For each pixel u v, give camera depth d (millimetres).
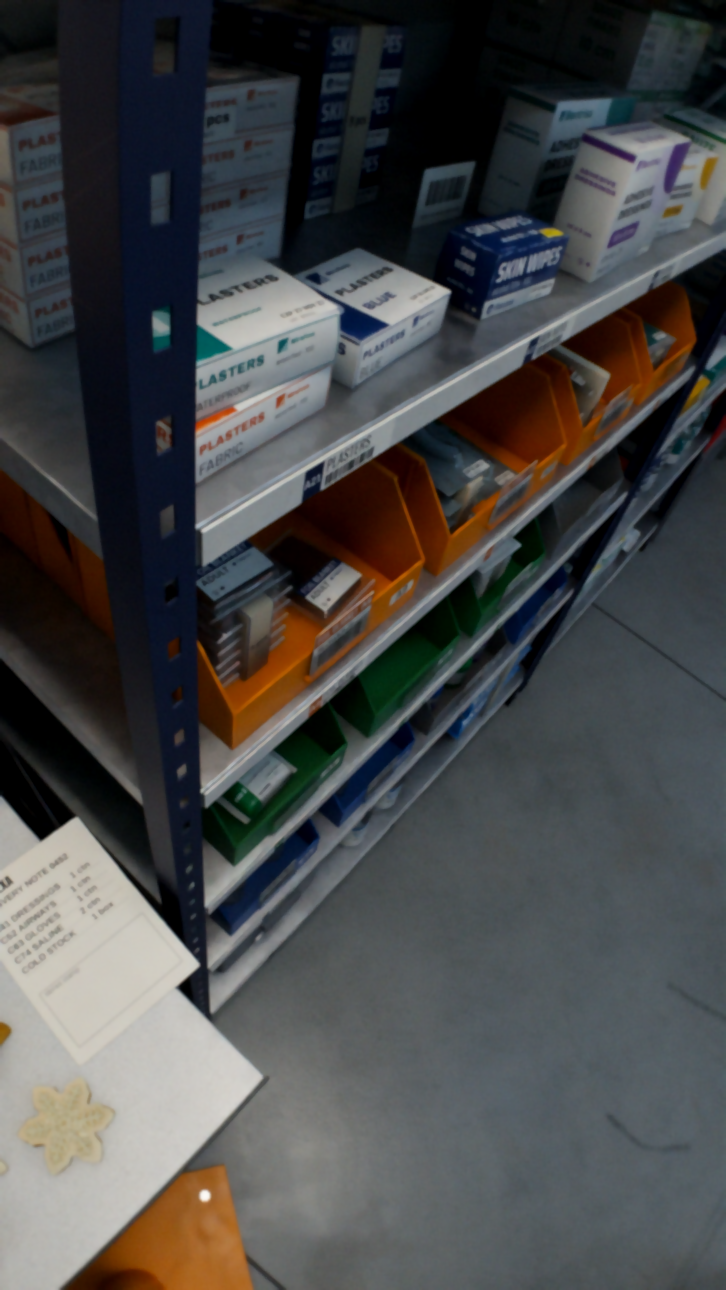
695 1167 1417
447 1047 1519
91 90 197
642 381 1078
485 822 1865
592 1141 1434
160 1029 667
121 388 277
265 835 900
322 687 694
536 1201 1346
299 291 401
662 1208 1357
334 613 744
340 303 471
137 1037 658
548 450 921
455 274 551
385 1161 1361
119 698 649
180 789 560
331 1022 1514
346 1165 1345
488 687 1732
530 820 1889
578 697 2160
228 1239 1217
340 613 737
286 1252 1228
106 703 644
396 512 720
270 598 621
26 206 377
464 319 557
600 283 652
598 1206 1351
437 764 1782
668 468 2050
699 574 2600
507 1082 1490
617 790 1987
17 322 438
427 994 1583
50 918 708
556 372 903
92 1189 570
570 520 1373
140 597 373
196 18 190
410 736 1319
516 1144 1414
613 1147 1430
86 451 395
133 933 715
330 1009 1531
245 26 537
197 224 248
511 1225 1312
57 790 896
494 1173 1373
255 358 370
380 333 457
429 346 521
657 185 632
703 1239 1319
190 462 333
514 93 612
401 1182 1340
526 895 1762
